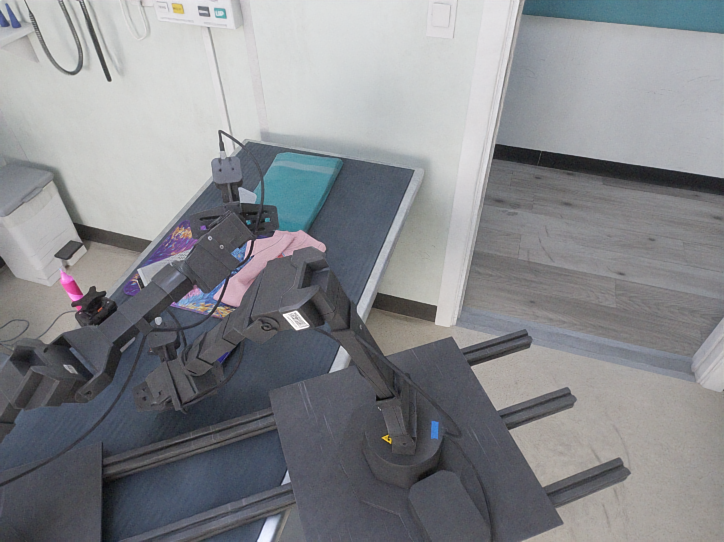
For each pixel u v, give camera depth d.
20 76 1.916
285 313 0.546
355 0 1.350
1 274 2.372
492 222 2.601
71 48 1.751
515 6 1.245
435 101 1.475
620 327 2.118
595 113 2.656
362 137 1.635
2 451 0.905
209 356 0.669
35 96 1.965
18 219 2.055
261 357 1.042
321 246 1.260
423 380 0.957
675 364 1.985
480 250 2.455
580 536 1.554
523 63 2.596
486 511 0.790
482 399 0.928
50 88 1.911
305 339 1.073
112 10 1.599
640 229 2.552
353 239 1.294
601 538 1.549
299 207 1.348
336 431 0.887
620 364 1.990
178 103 1.772
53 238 2.252
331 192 1.434
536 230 2.554
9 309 2.220
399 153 1.634
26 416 0.953
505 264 2.386
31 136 2.134
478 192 1.646
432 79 1.433
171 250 1.267
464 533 0.718
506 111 2.796
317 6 1.392
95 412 0.958
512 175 2.890
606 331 2.104
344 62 1.479
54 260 2.294
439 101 1.471
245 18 1.479
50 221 2.215
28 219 2.100
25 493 0.817
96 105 1.898
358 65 1.472
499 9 1.246
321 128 1.660
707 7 2.186
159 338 0.854
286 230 1.292
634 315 2.162
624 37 2.378
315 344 1.064
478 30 1.307
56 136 2.086
